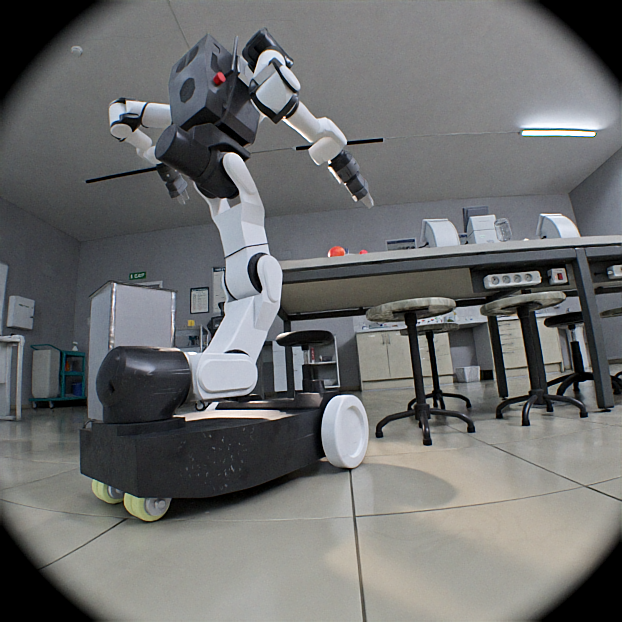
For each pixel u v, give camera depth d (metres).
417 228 5.665
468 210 1.933
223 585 0.387
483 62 2.956
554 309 5.236
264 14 2.421
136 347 0.718
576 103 3.417
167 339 2.033
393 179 5.020
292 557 0.455
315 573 0.409
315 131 0.991
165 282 5.803
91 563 0.421
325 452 0.874
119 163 4.063
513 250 1.386
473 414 1.678
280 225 5.853
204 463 0.631
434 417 1.719
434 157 4.518
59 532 0.515
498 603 0.299
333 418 0.876
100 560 0.434
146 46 2.551
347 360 5.324
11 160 3.583
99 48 2.459
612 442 0.799
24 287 4.715
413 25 2.580
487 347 4.768
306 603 0.345
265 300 1.014
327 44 2.751
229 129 1.055
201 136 0.935
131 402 0.657
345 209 5.824
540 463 0.751
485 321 4.679
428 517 0.550
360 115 3.669
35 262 4.963
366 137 4.049
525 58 2.866
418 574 0.383
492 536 0.451
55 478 0.878
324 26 2.572
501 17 2.437
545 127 3.886
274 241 5.803
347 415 0.940
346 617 0.315
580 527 0.416
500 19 2.459
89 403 1.937
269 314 1.041
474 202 5.686
